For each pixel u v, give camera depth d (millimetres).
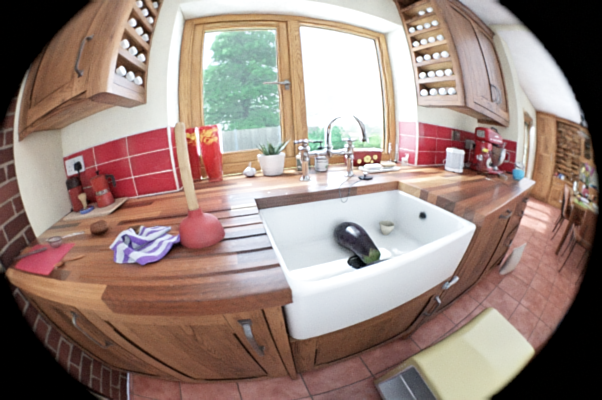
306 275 596
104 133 585
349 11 655
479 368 179
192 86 804
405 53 839
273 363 435
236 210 554
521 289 702
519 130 810
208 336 319
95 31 168
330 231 799
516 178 746
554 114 1162
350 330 441
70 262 245
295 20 756
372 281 342
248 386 547
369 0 606
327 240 789
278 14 715
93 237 374
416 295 461
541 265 775
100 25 163
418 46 726
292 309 321
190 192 367
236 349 364
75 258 263
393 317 517
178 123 314
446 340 362
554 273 557
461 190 630
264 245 380
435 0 368
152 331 278
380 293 376
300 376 624
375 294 370
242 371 447
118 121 593
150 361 317
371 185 753
